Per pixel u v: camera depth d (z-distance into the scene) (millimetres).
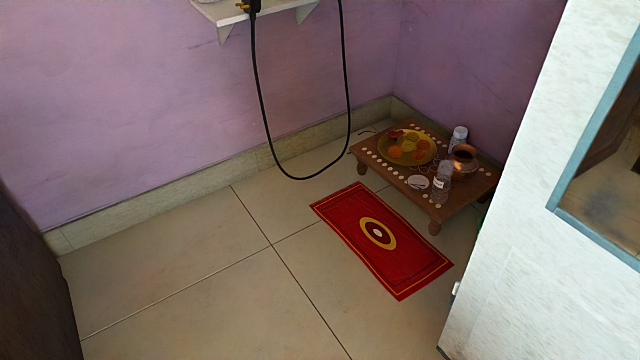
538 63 1020
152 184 1215
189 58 1054
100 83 971
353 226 1217
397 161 1266
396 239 1179
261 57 1168
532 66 1037
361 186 1340
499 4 1046
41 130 959
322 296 1057
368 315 1015
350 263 1129
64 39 879
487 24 1099
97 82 966
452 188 1175
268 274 1110
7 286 704
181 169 1240
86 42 905
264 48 1156
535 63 1026
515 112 1134
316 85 1340
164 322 1016
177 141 1177
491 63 1138
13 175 983
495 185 1188
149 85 1038
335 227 1216
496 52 1110
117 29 924
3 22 806
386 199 1302
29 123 937
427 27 1287
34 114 931
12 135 932
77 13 864
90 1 865
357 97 1479
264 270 1119
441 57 1287
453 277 1087
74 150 1029
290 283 1087
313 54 1262
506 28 1056
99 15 889
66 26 867
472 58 1186
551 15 946
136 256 1165
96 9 879
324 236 1200
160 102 1080
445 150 1300
